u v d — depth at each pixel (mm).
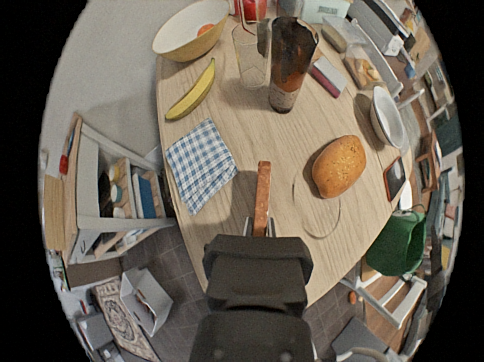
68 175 159
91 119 290
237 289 89
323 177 219
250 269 107
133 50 280
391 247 291
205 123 256
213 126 255
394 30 159
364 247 224
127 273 682
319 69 260
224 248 124
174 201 280
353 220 235
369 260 426
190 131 258
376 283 807
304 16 298
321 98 278
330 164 212
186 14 281
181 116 269
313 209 244
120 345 659
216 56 309
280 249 122
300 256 114
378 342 311
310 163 257
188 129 278
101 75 221
